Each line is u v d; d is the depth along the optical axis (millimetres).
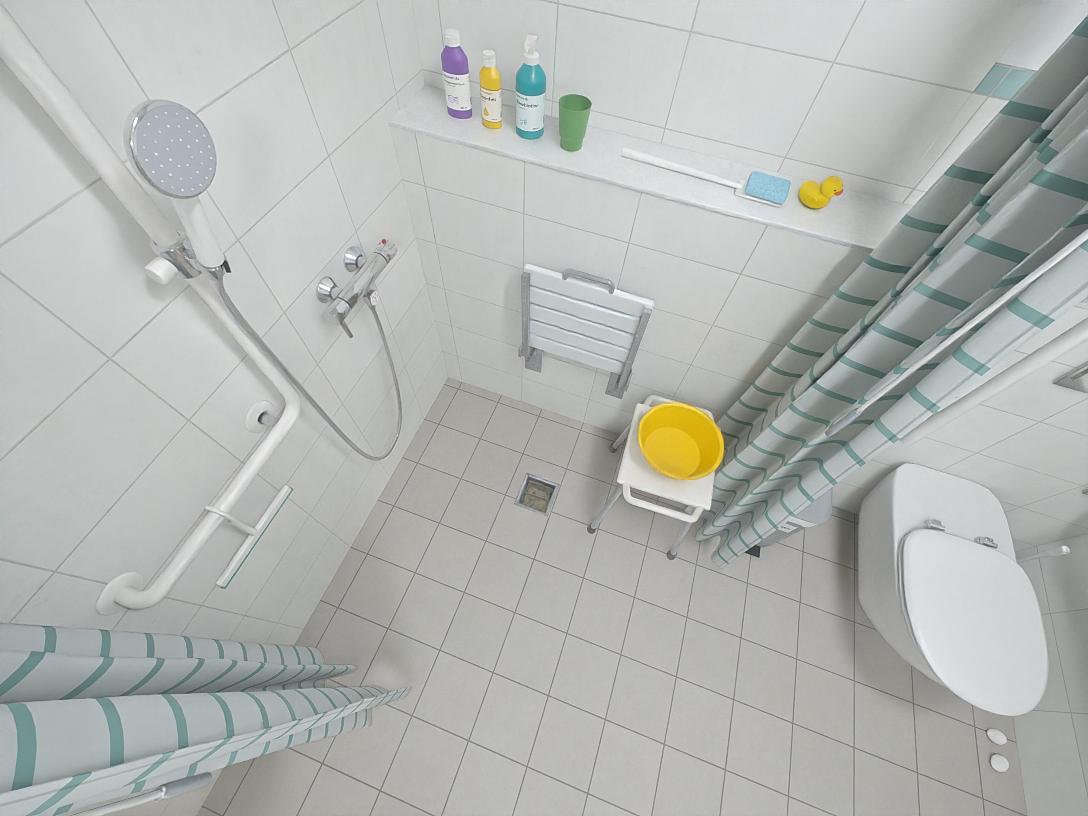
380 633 1606
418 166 1253
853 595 1759
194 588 1046
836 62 940
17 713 411
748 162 1150
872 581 1478
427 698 1516
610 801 1407
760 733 1517
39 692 541
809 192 1053
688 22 968
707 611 1701
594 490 1919
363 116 1081
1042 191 599
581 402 1949
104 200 646
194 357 859
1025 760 1499
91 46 580
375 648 1582
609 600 1702
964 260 700
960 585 1294
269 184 895
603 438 2046
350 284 1130
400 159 1255
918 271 855
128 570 869
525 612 1666
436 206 1346
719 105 1072
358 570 1708
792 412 1117
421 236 1468
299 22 846
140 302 735
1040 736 1480
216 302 776
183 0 660
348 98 1018
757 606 1720
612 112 1163
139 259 714
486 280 1532
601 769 1446
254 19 765
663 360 1557
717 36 971
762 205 1074
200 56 704
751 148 1122
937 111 949
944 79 906
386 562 1728
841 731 1532
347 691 1138
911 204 1103
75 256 634
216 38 718
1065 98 655
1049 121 631
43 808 384
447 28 1135
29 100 543
